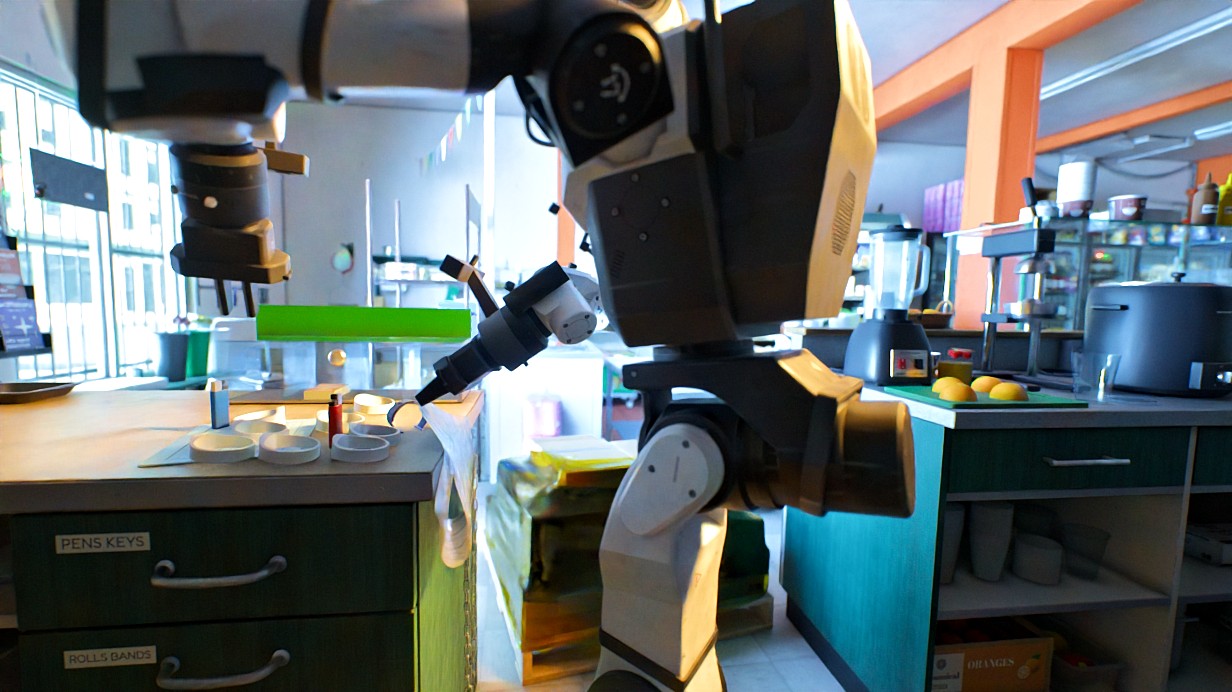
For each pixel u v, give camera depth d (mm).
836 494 513
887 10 3663
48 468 676
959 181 6036
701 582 652
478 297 800
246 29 318
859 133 525
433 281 2927
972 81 3823
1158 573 1376
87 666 661
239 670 686
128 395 1169
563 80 377
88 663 660
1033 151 3637
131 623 664
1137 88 4842
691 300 527
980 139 3753
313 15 325
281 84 346
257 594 681
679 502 561
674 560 584
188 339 3698
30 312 2697
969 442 1228
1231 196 1847
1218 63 4330
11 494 629
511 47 391
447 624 957
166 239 4161
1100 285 1605
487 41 381
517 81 441
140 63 317
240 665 686
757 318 517
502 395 3131
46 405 1049
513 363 793
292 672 696
